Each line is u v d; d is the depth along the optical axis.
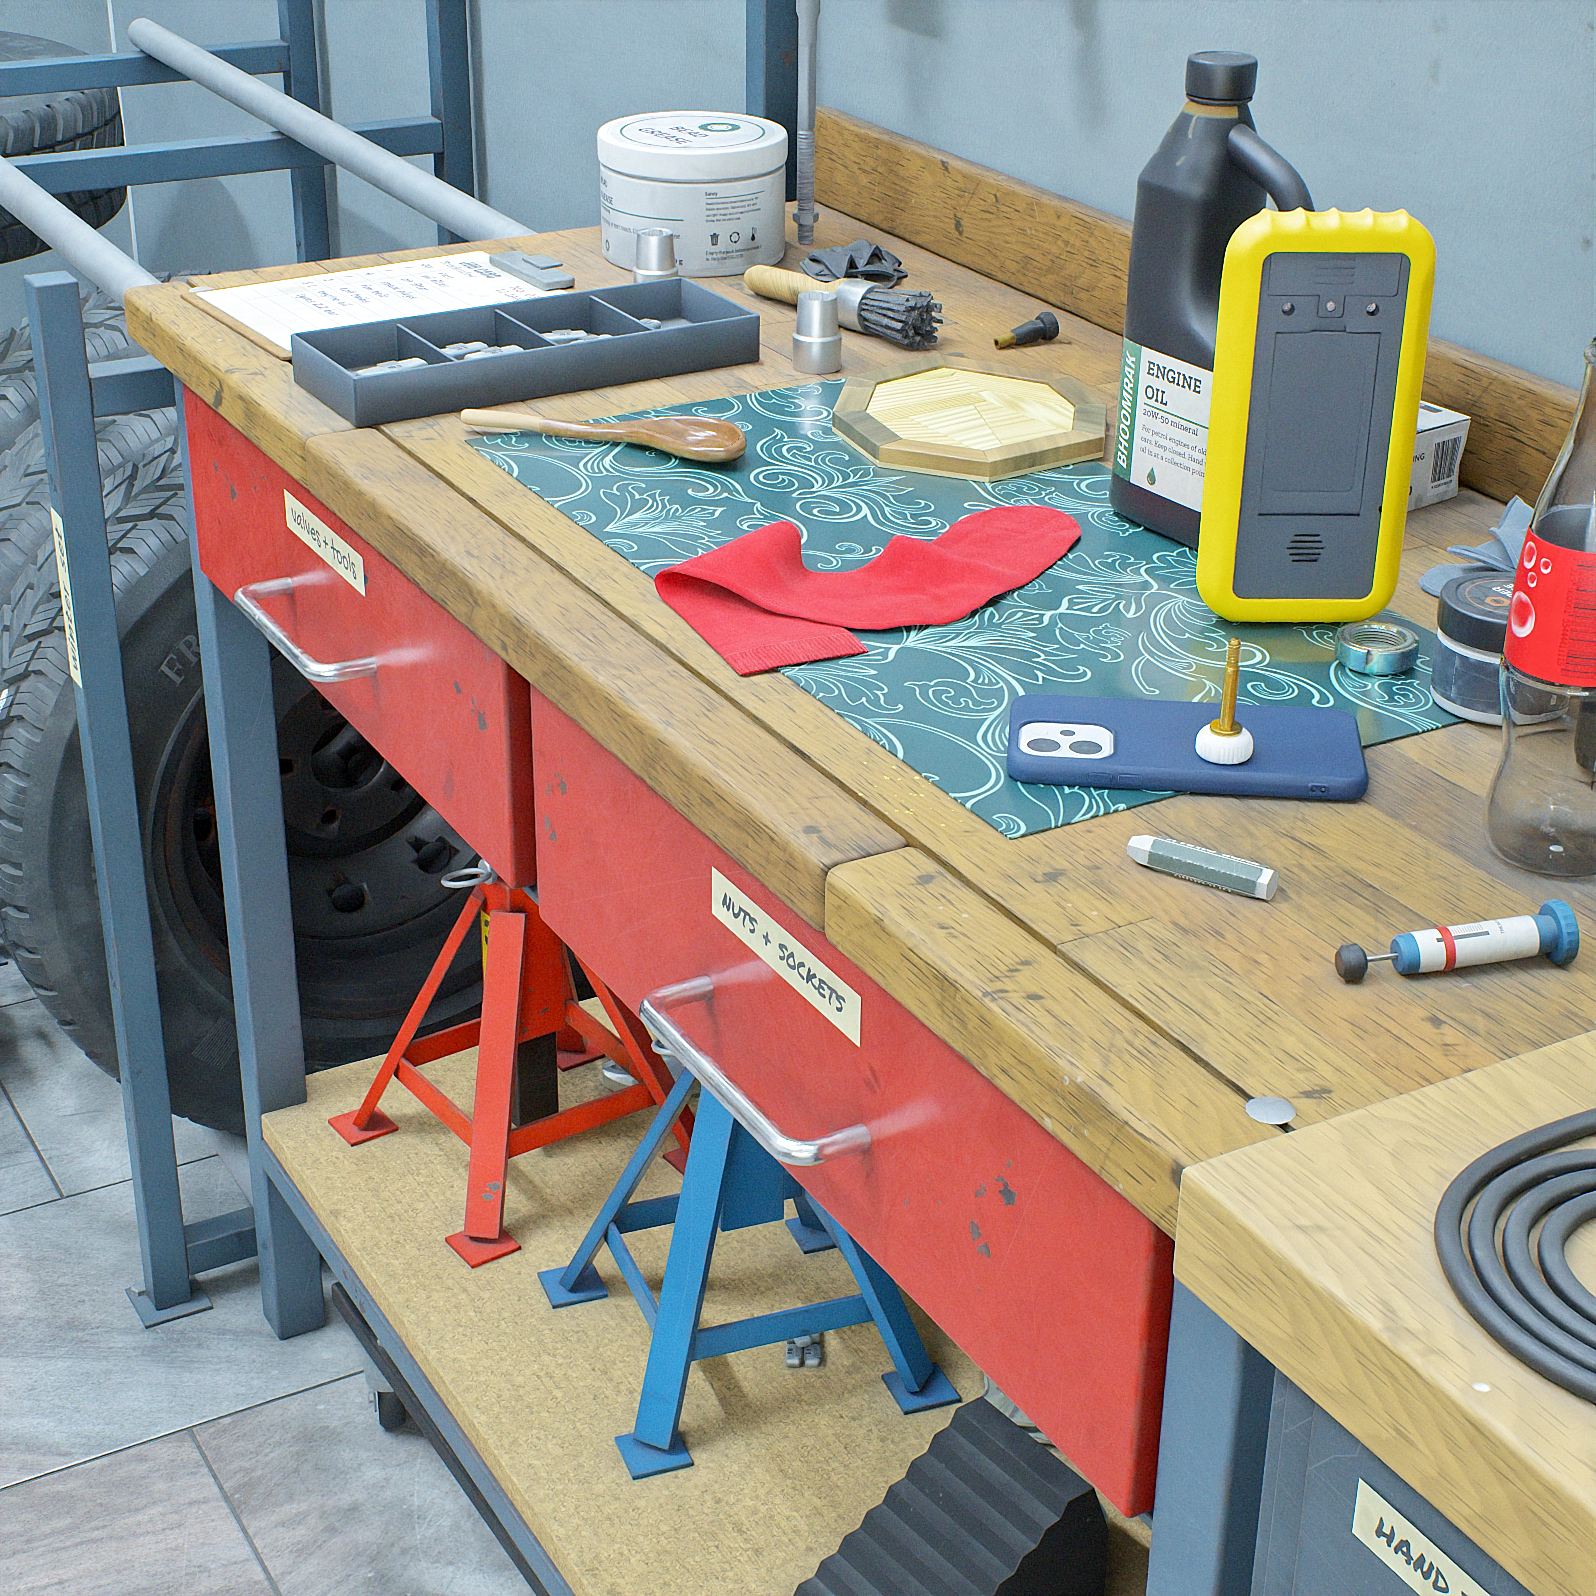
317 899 2.282
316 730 2.213
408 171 2.232
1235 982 0.973
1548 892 1.038
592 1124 1.929
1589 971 0.983
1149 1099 0.902
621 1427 1.714
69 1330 2.141
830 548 1.358
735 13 2.097
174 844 2.070
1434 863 1.059
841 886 1.043
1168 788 1.109
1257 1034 0.941
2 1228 2.264
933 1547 1.536
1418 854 1.066
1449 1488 0.698
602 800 1.283
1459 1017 0.953
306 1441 2.024
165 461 2.046
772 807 1.097
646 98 2.263
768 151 1.803
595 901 1.319
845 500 1.422
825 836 1.074
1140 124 1.673
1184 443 1.343
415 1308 1.822
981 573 1.308
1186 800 1.107
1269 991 0.968
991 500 1.424
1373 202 1.501
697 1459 1.687
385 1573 1.898
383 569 1.492
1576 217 1.370
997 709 1.183
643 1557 1.608
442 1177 1.962
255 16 3.093
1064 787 1.113
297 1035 2.022
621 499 1.419
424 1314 1.816
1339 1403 0.733
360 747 2.478
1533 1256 0.741
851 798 1.107
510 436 1.510
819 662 1.227
